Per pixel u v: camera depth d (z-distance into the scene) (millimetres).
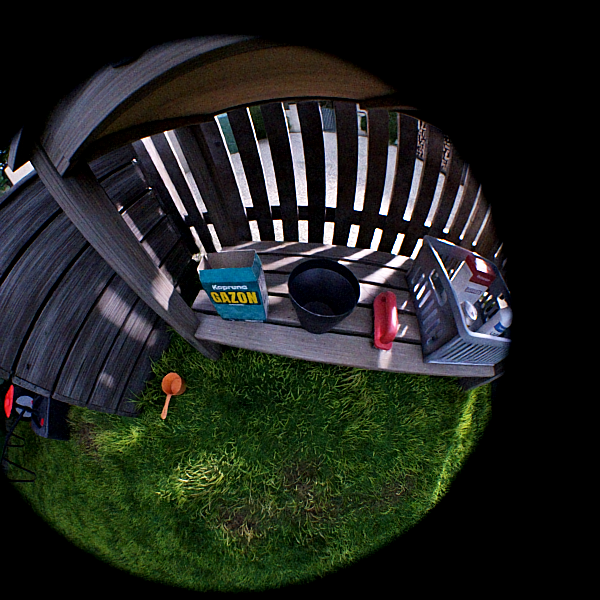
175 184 645
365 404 433
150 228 581
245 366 637
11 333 203
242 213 705
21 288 223
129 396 579
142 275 305
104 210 203
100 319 459
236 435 516
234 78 76
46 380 290
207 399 613
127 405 568
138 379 623
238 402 553
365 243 594
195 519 349
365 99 103
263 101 221
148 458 520
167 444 512
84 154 110
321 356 368
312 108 254
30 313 253
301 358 389
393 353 309
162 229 638
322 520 260
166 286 370
